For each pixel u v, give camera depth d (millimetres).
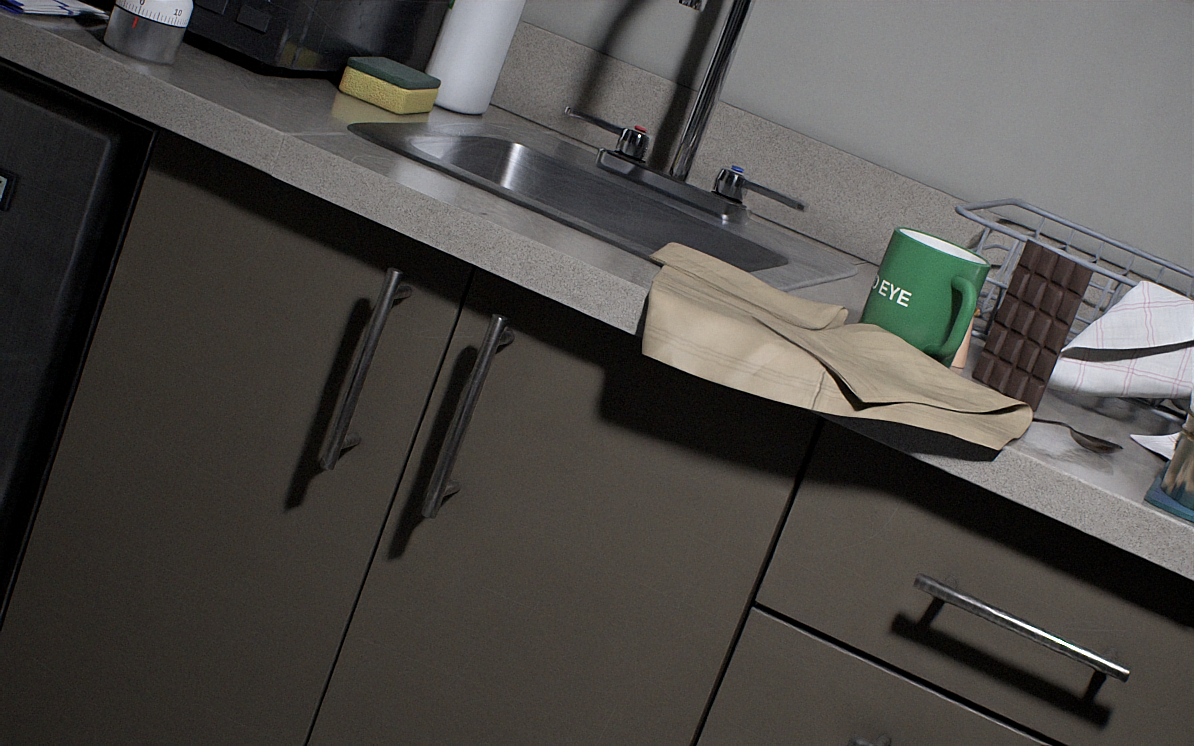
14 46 2058
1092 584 1847
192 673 2108
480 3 2394
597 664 1984
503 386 1987
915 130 2443
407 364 2012
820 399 1838
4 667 2171
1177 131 2359
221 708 2102
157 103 2019
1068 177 2398
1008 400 1894
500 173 2354
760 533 1928
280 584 2071
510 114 2552
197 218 2062
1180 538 1782
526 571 1996
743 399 1922
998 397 1898
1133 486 1847
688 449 1941
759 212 2488
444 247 1948
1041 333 1996
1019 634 1827
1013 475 1818
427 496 1973
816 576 1917
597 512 1971
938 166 2439
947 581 1858
